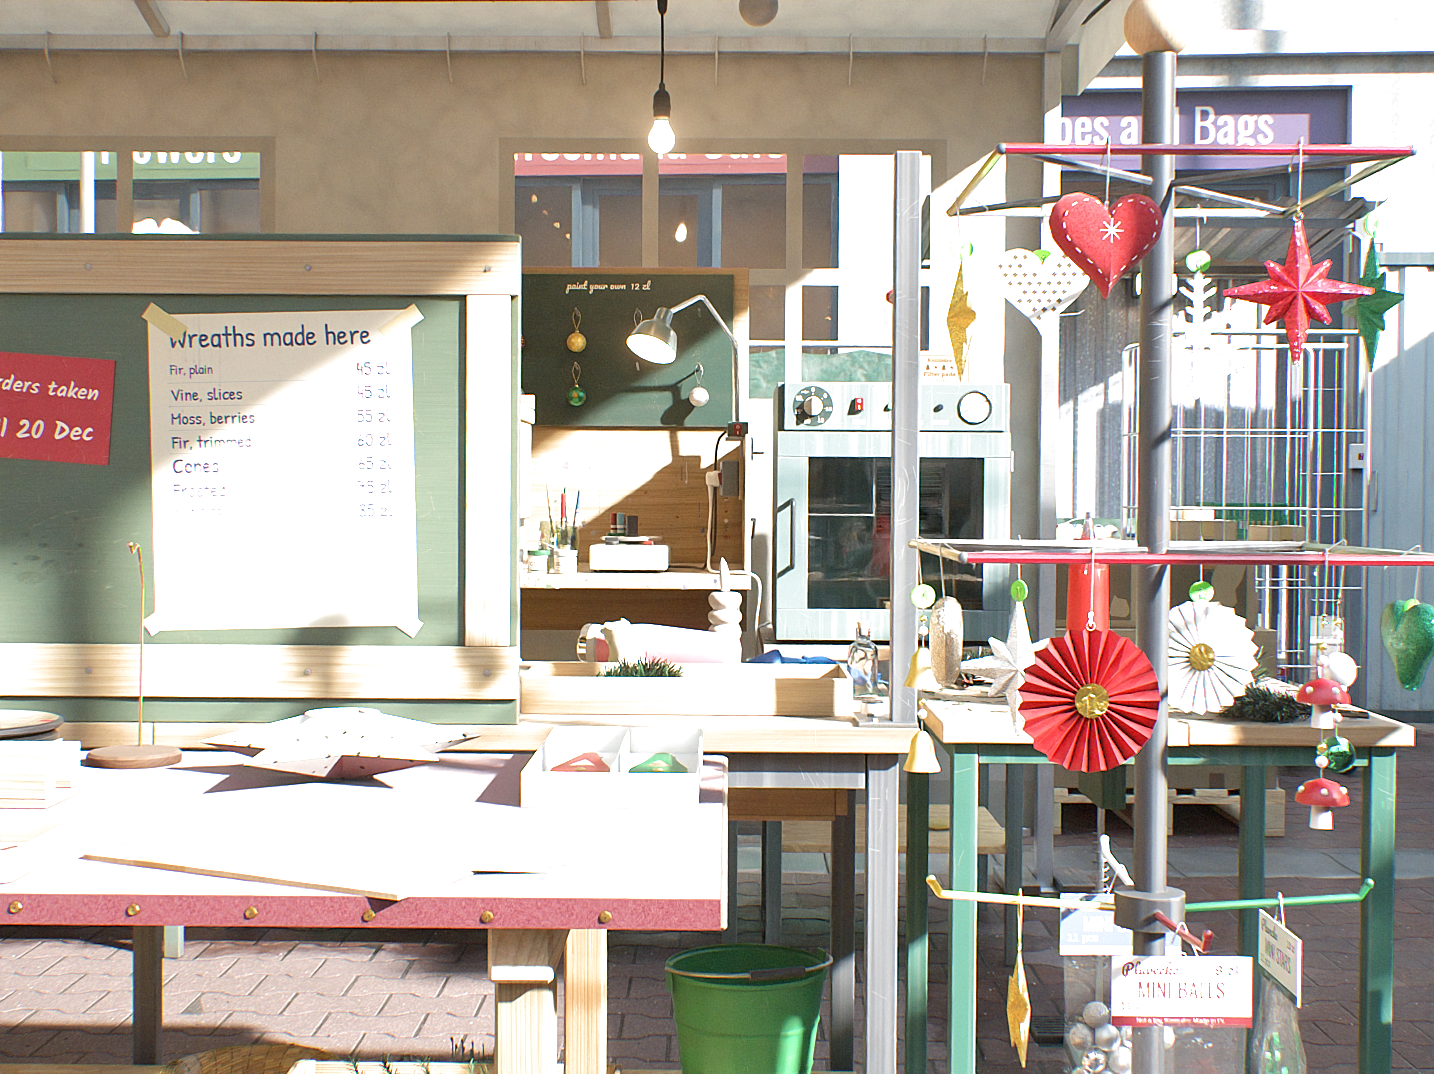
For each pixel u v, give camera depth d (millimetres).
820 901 4718
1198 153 1367
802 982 2527
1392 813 2118
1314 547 1667
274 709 2067
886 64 4891
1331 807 6186
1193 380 1679
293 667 2059
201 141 4916
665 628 2464
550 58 4901
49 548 2066
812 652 4068
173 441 2061
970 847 2124
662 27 4147
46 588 2067
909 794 2635
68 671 2061
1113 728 1348
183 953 4139
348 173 4907
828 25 4844
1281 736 2102
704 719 2126
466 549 2054
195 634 2066
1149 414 1516
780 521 4111
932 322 4896
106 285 2051
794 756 2088
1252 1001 2636
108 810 1501
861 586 4570
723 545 4766
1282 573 10684
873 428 4105
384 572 2062
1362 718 2138
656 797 1524
